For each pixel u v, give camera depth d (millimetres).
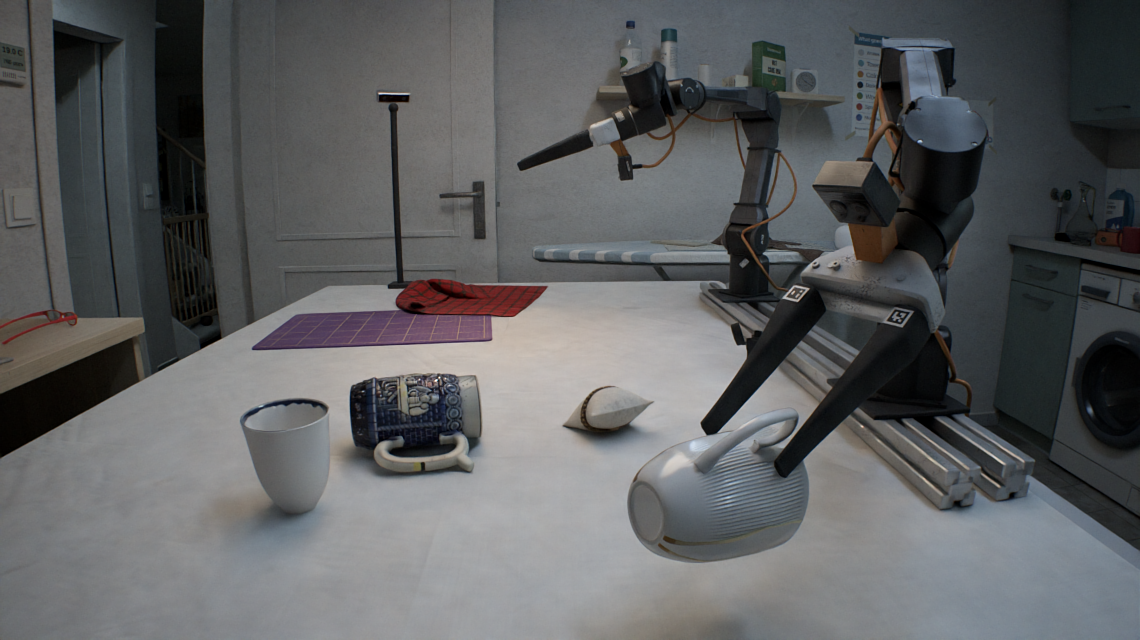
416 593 411
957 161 364
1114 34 1930
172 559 419
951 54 598
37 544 408
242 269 2210
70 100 2795
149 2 2966
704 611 394
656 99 998
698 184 2307
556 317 1294
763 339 419
